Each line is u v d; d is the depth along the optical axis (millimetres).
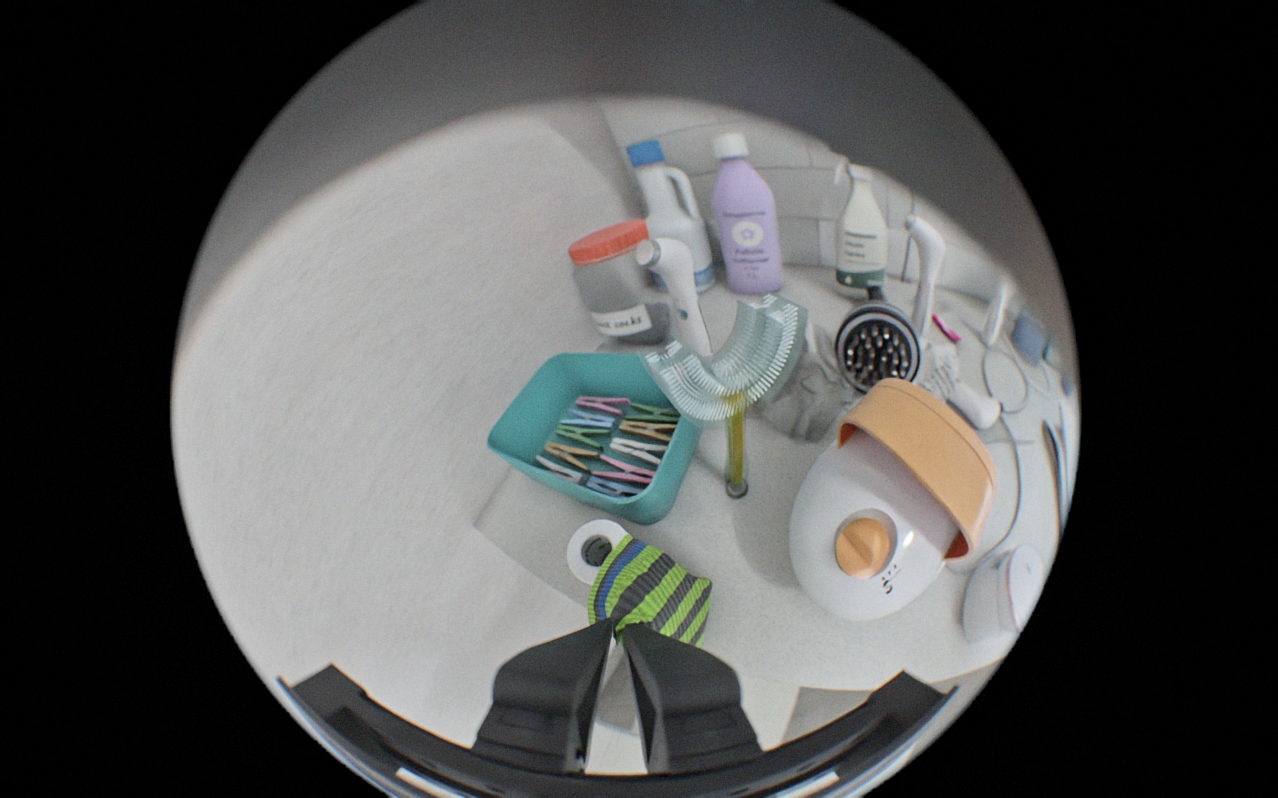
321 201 90
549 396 350
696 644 130
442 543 263
